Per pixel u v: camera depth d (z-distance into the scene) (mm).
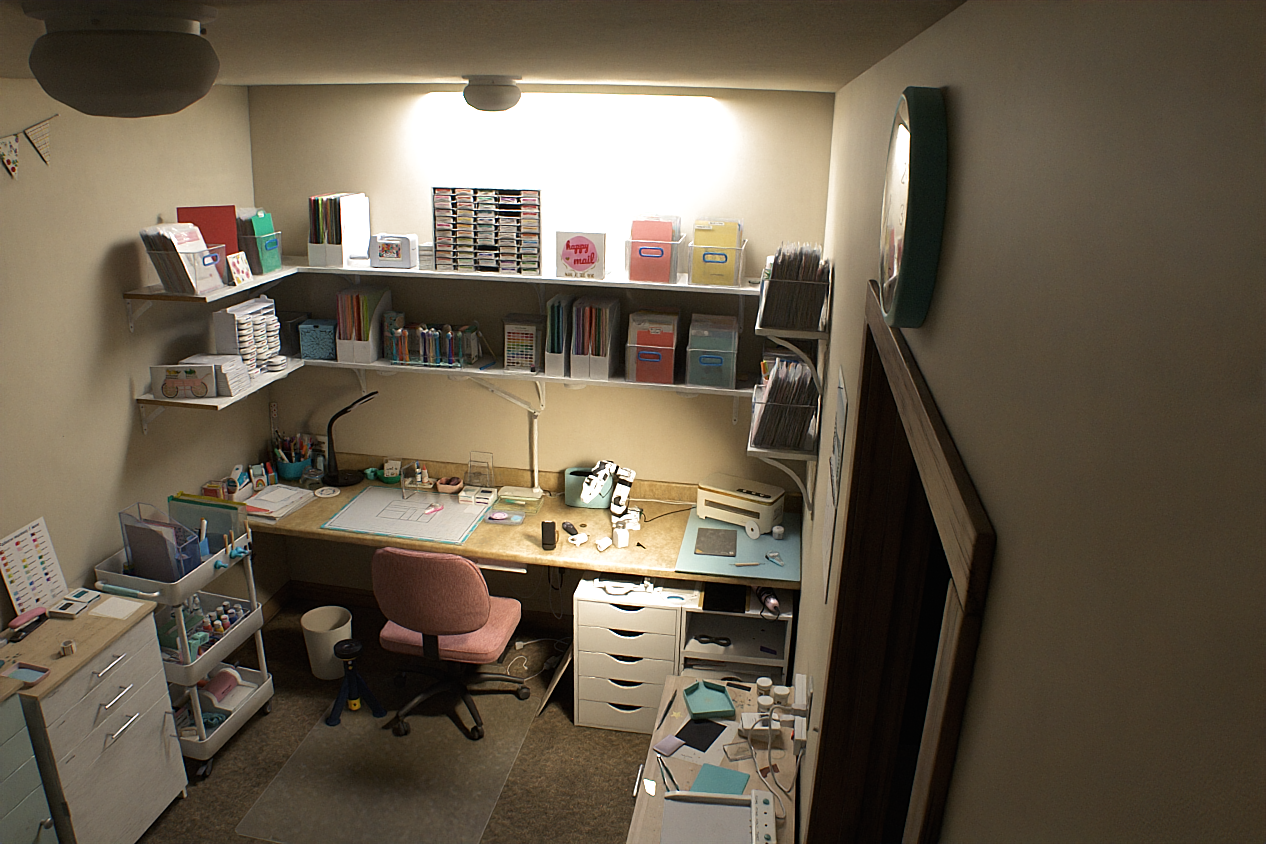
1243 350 264
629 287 3477
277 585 4330
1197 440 291
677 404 3884
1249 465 255
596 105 3562
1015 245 560
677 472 3976
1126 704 329
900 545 1484
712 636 3534
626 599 3418
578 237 3471
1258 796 232
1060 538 431
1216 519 273
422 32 1267
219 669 3626
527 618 4295
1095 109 414
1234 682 252
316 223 3633
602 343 3588
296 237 3906
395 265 3649
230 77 2810
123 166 3032
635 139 3581
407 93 3650
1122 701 334
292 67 2241
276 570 4314
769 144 3514
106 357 3039
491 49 1624
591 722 3600
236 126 3688
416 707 3680
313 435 4158
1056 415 453
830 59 1605
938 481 697
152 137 3168
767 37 1231
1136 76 362
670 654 3451
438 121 3667
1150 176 344
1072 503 417
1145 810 301
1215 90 289
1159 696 301
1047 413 469
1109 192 392
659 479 3998
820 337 2784
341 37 1339
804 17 965
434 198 3510
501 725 3599
